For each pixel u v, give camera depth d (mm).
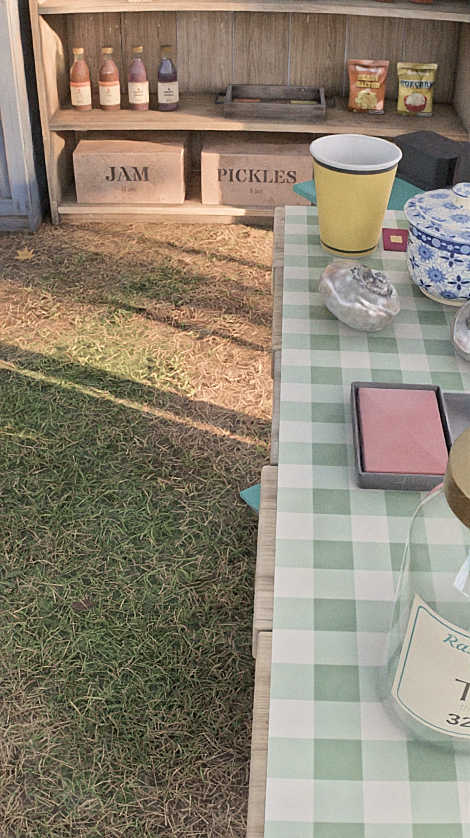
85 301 2271
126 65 2620
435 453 608
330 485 603
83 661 1377
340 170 794
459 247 737
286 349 736
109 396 1941
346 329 761
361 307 724
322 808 413
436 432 627
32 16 2234
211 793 1192
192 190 2711
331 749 440
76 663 1370
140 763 1223
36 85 2491
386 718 455
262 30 2523
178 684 1343
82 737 1263
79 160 2551
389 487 595
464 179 1163
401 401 656
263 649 493
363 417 641
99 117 2479
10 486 1699
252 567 1530
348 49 2543
